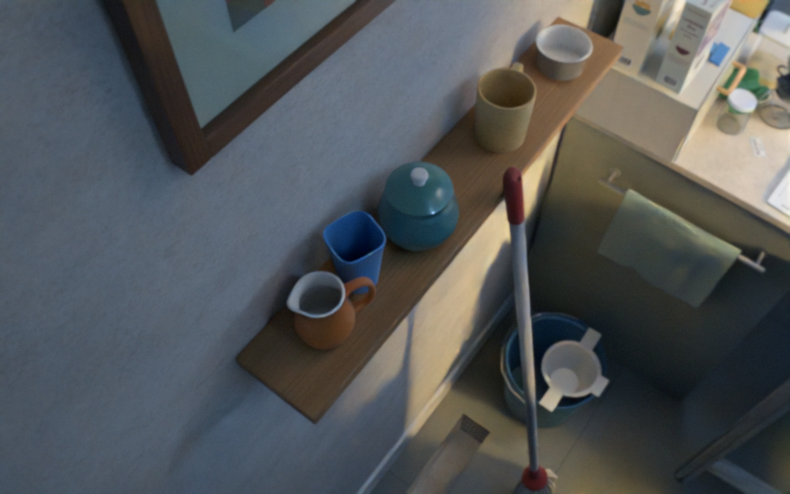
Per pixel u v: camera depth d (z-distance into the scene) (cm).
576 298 206.8
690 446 202.0
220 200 63.8
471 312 185.4
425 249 87.8
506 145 97.5
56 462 63.1
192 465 89.1
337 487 164.8
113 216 52.9
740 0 147.3
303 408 79.2
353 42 68.2
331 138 74.8
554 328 202.4
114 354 62.3
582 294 203.2
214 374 81.0
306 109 67.7
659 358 200.5
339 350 83.1
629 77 134.5
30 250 47.4
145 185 54.1
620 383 213.8
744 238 146.2
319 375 81.4
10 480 58.4
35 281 49.3
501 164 98.1
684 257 154.5
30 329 51.4
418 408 195.4
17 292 48.3
